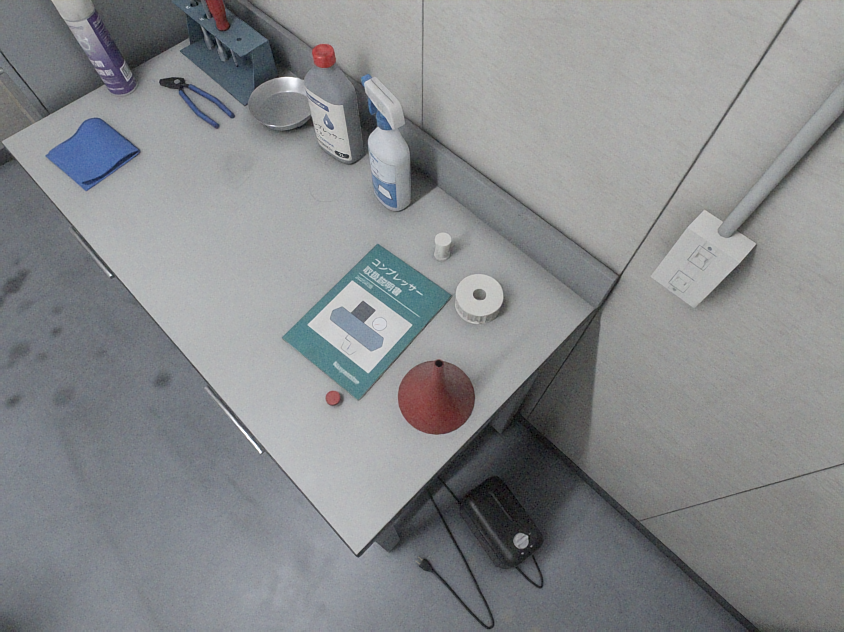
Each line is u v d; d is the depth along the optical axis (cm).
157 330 188.7
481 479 165.7
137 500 163.1
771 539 108.2
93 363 183.2
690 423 102.3
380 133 91.7
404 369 91.6
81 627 148.0
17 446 170.5
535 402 153.1
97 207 107.1
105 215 106.3
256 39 113.1
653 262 81.2
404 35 89.3
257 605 150.4
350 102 98.7
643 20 58.1
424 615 149.2
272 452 85.3
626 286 89.6
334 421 87.5
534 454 169.2
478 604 150.4
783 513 99.2
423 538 158.2
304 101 118.3
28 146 114.5
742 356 80.4
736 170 61.6
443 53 85.1
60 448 170.2
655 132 66.1
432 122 99.8
